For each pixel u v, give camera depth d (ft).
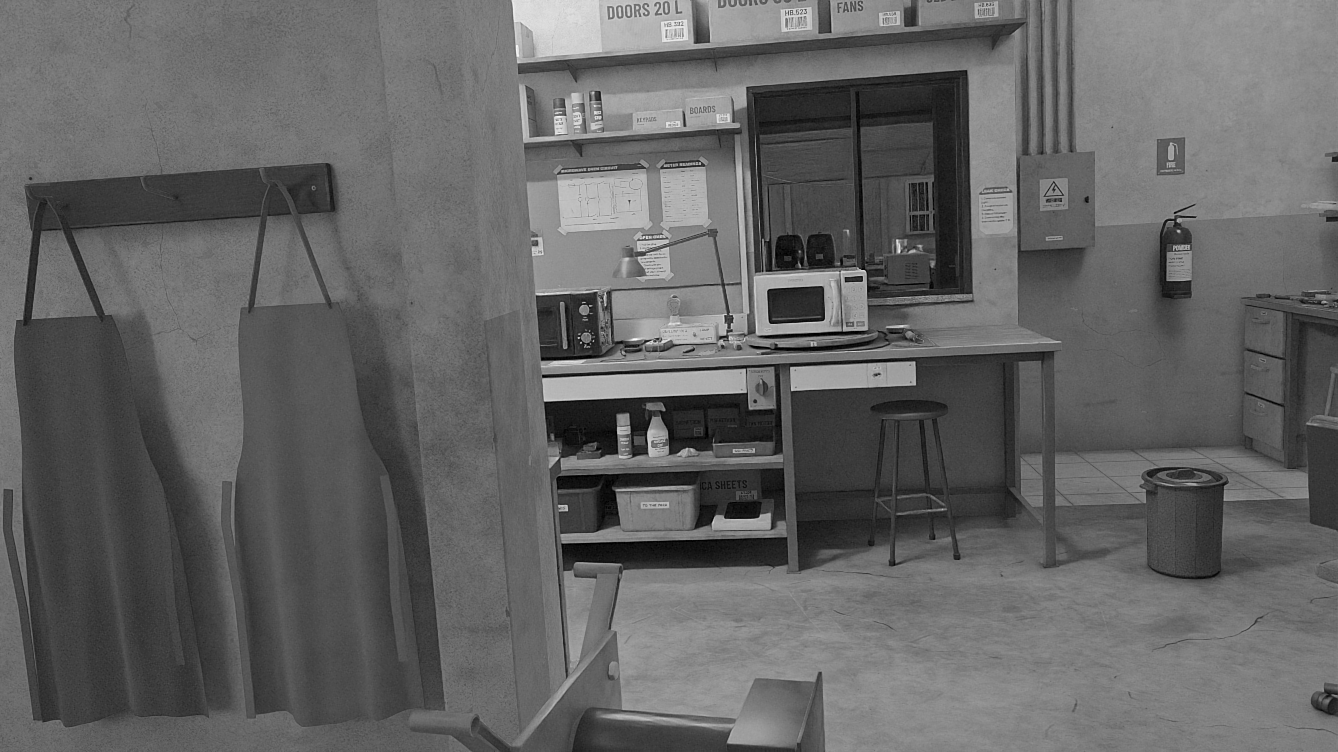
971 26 13.559
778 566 13.670
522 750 3.368
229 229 5.545
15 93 5.556
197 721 6.001
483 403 4.860
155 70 5.459
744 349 13.759
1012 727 9.028
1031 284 18.726
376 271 5.496
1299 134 17.897
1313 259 18.172
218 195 5.463
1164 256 18.073
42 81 5.531
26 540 5.783
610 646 4.219
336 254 5.505
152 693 5.754
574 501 13.787
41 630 5.869
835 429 15.449
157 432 5.761
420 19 4.628
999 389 15.115
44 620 5.852
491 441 4.883
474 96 4.788
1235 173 18.096
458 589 5.010
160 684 5.760
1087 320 18.718
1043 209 18.064
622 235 15.297
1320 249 18.136
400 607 5.477
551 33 15.024
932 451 15.348
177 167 5.524
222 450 5.737
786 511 13.274
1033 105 18.273
